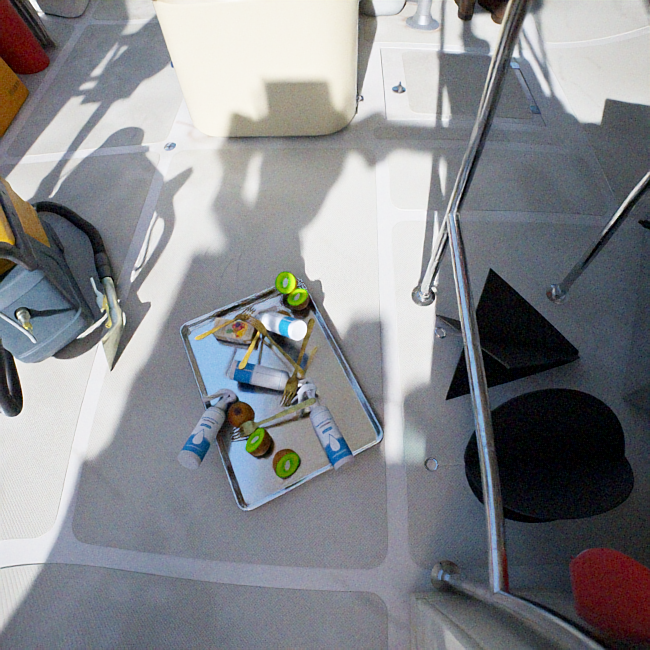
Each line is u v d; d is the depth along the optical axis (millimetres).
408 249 1074
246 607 709
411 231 1102
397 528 769
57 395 915
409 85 1413
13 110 1445
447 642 435
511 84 1417
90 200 1206
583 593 466
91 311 995
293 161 1246
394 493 798
